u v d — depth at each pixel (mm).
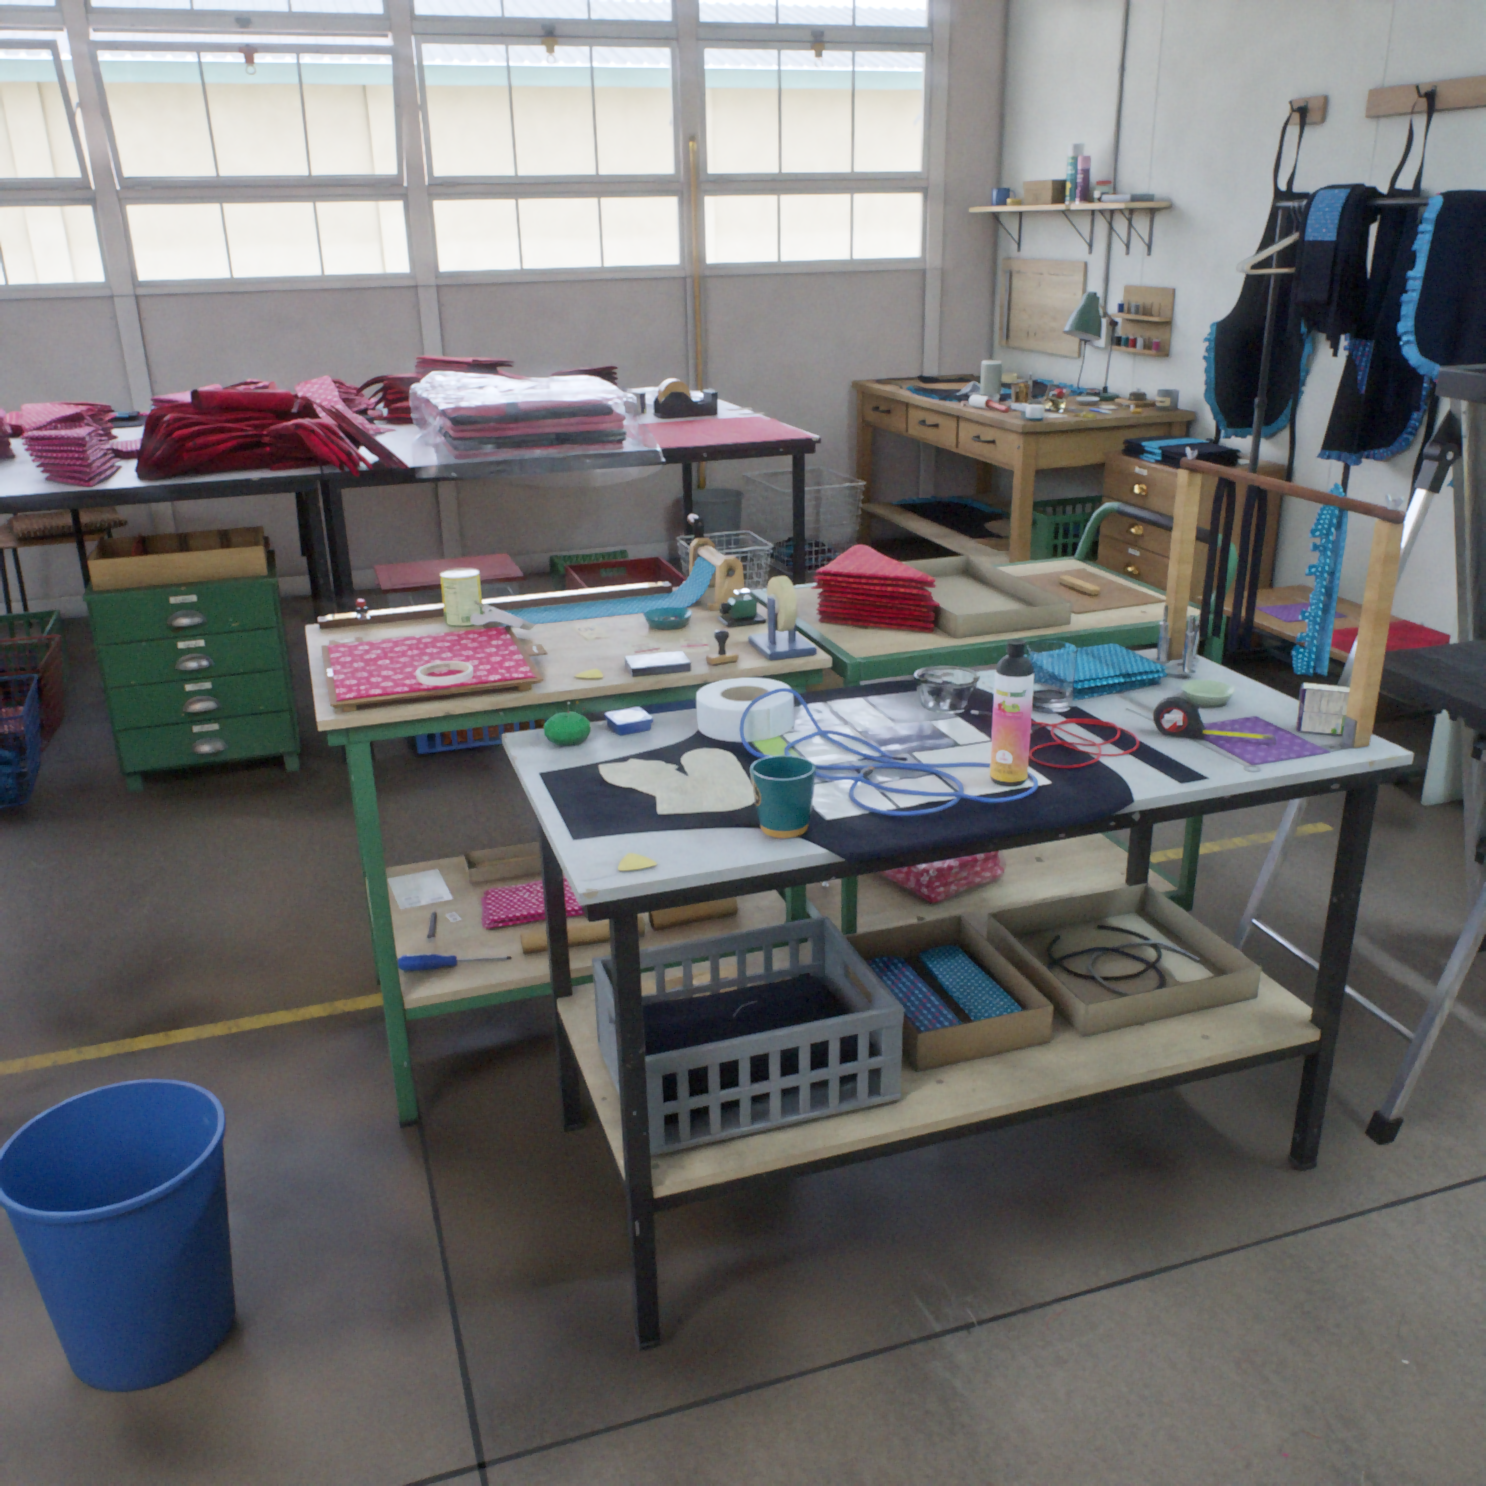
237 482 3647
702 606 2724
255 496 5816
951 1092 2055
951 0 6046
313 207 5518
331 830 3663
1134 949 2434
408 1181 2311
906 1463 1770
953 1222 2192
